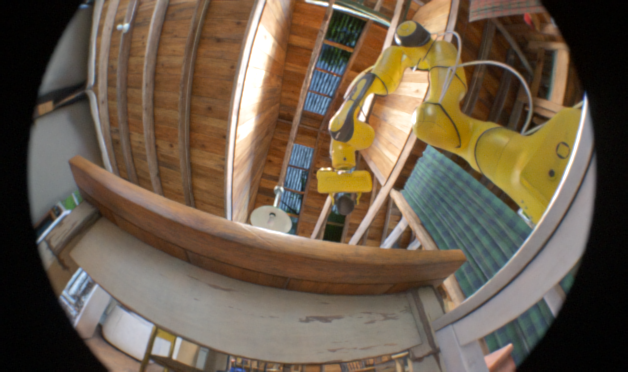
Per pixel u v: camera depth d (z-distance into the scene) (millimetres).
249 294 205
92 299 375
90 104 189
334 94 3454
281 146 4343
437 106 305
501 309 63
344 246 216
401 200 1613
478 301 93
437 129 309
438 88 337
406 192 1583
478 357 61
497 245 552
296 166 4351
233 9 1076
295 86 3399
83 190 152
